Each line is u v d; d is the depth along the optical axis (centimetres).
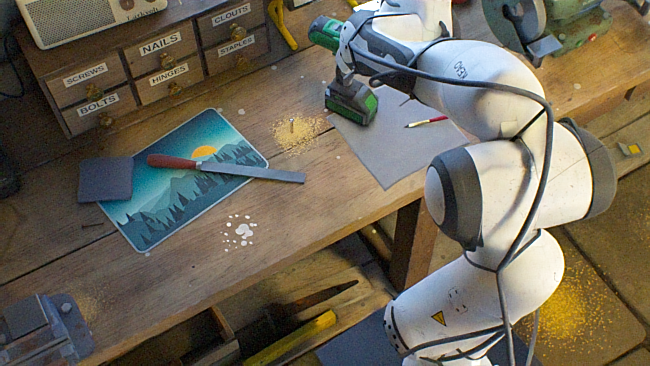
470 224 84.7
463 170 84.0
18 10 154.5
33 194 153.8
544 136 87.1
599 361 225.1
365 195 153.0
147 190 153.8
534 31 158.3
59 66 145.4
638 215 250.8
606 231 247.6
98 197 152.0
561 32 168.3
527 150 85.4
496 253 88.8
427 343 106.1
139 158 157.9
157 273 144.3
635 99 249.5
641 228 248.2
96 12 144.4
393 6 121.6
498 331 98.0
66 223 150.2
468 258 93.0
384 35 109.6
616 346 227.4
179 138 160.5
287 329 207.8
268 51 172.8
